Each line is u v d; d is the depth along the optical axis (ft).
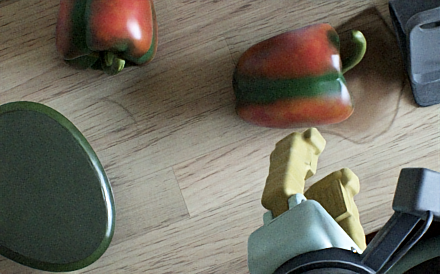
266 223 2.077
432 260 5.120
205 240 2.872
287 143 2.306
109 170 2.912
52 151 2.757
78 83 2.951
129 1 2.745
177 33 2.955
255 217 2.873
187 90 2.932
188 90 2.931
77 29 2.752
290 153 2.245
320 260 1.955
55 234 2.747
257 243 2.040
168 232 2.880
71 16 2.756
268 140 2.900
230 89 2.926
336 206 2.345
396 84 2.903
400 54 2.914
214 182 2.892
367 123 2.890
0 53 2.975
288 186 2.110
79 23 2.751
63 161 2.759
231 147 2.903
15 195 2.741
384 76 2.905
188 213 2.885
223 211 2.880
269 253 1.999
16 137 2.748
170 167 2.905
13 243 2.735
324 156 2.886
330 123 2.763
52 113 2.803
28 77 2.961
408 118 2.888
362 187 2.869
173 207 2.889
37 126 2.756
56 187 2.753
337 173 2.397
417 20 2.664
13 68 2.967
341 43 2.924
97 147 2.923
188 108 2.925
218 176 2.894
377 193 2.865
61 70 2.958
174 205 2.890
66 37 2.763
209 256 2.865
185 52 2.947
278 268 1.998
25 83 2.959
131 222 2.889
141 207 2.894
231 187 2.888
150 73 2.944
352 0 2.942
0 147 2.743
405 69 2.905
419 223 5.811
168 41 2.954
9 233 2.735
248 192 2.884
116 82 2.945
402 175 1.960
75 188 2.759
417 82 2.844
